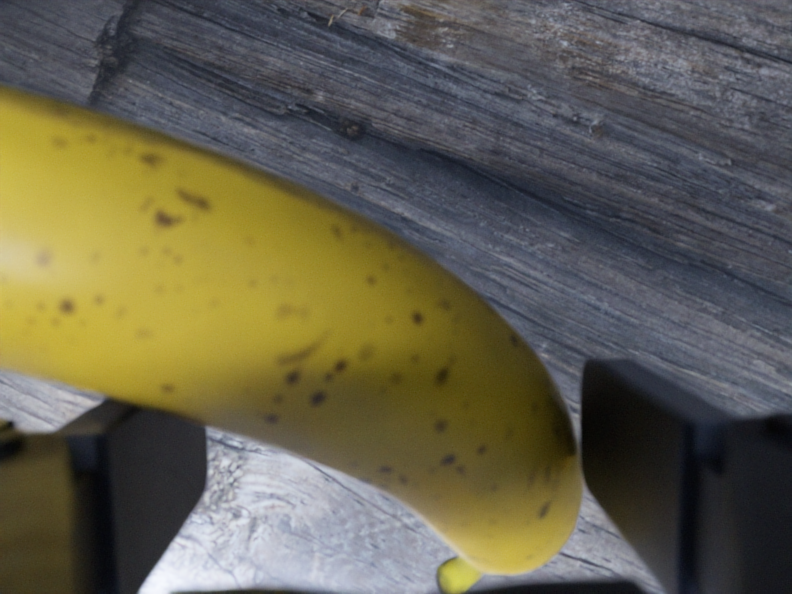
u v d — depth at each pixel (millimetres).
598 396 101
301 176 304
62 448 64
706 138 291
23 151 66
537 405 96
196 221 70
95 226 66
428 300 84
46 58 333
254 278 71
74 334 68
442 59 313
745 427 67
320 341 75
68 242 65
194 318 70
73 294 66
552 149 296
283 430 80
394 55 315
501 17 316
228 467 273
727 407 261
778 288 271
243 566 262
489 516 99
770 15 303
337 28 322
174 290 69
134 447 79
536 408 96
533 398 96
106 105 323
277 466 271
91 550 71
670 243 280
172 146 74
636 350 270
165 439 90
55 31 337
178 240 69
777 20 302
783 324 268
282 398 76
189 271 69
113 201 67
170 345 70
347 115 309
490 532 103
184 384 73
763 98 293
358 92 312
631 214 285
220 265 70
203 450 108
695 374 266
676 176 288
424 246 290
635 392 86
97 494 72
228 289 70
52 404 286
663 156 290
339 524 263
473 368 86
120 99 323
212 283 70
